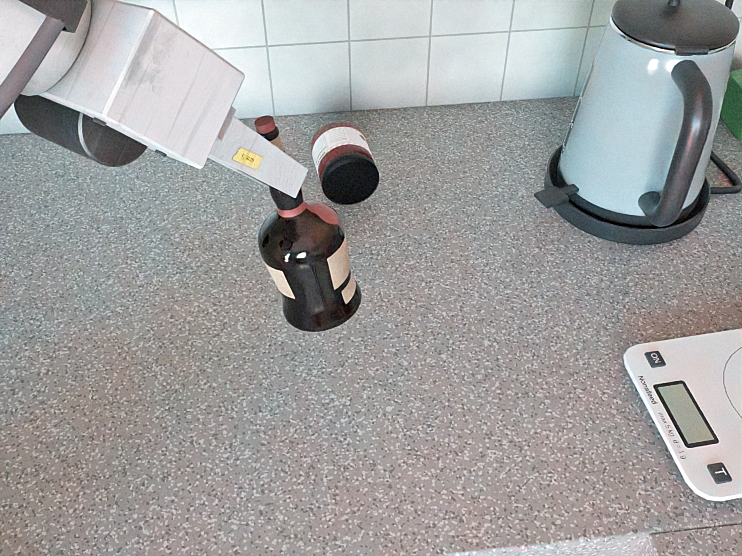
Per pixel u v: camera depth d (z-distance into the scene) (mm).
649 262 814
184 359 726
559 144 962
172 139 363
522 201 885
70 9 319
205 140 378
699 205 850
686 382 682
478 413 682
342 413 683
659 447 657
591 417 679
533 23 954
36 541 600
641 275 801
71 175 922
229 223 861
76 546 597
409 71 982
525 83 1014
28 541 600
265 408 687
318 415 681
